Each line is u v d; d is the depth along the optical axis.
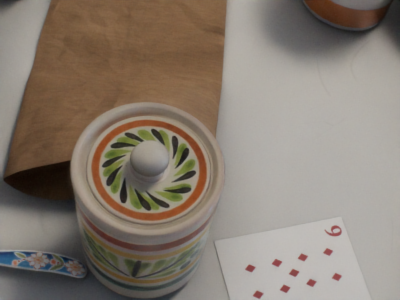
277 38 0.502
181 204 0.307
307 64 0.491
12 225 0.392
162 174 0.314
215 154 0.323
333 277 0.396
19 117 0.423
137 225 0.299
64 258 0.374
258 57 0.489
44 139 0.397
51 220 0.397
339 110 0.470
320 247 0.406
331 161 0.444
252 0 0.522
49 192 0.405
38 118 0.413
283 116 0.461
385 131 0.464
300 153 0.445
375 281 0.398
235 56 0.487
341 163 0.444
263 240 0.405
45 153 0.387
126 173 0.312
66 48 0.469
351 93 0.480
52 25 0.477
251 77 0.477
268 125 0.455
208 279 0.388
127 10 0.491
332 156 0.447
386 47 0.511
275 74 0.482
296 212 0.419
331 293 0.390
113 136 0.323
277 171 0.435
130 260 0.321
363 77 0.490
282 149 0.445
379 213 0.426
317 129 0.458
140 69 0.468
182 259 0.333
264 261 0.397
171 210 0.305
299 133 0.454
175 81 0.447
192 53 0.479
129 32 0.481
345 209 0.425
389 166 0.447
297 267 0.397
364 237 0.414
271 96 0.470
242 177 0.430
